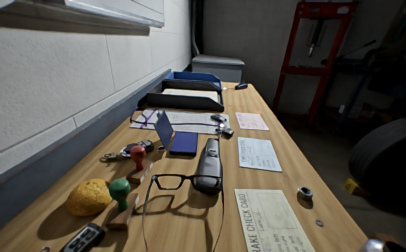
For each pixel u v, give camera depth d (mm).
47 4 358
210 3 2671
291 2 2602
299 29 2742
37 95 346
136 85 784
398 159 1383
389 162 1376
